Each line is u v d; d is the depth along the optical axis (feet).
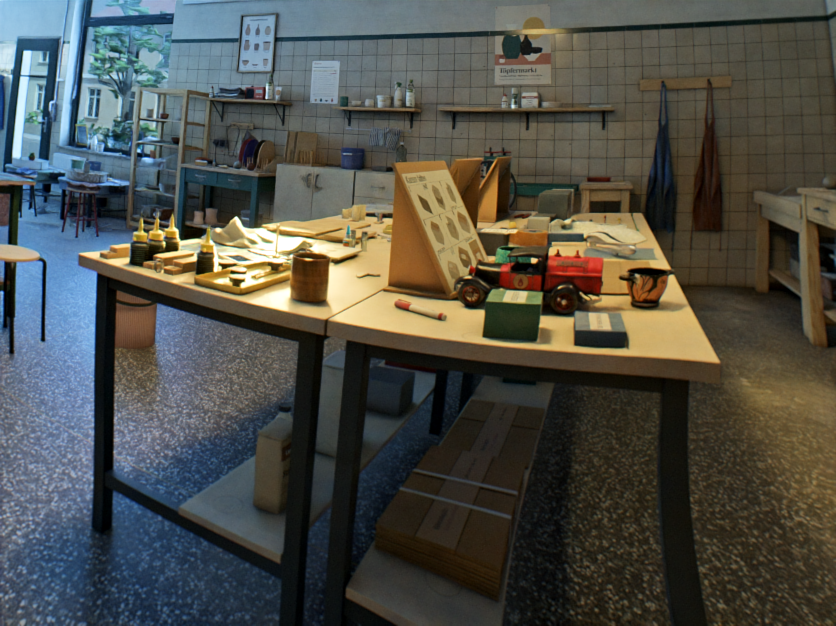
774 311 10.206
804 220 8.959
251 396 7.319
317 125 19.296
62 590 3.398
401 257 4.349
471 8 17.742
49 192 23.043
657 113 14.442
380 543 3.334
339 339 10.164
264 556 3.303
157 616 3.278
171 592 3.466
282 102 19.360
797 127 12.434
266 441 3.910
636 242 6.082
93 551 3.755
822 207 8.228
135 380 7.381
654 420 6.164
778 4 13.317
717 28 14.078
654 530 4.282
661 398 2.573
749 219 12.528
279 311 3.635
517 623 3.403
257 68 20.868
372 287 4.376
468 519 3.424
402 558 3.239
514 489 3.777
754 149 12.885
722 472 5.080
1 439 5.088
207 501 3.802
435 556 3.154
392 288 4.257
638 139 14.543
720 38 13.982
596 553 4.017
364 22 19.342
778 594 3.845
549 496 4.758
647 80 14.723
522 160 15.981
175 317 10.701
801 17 12.924
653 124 14.430
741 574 3.949
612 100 15.142
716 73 13.849
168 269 4.306
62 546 3.765
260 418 6.623
